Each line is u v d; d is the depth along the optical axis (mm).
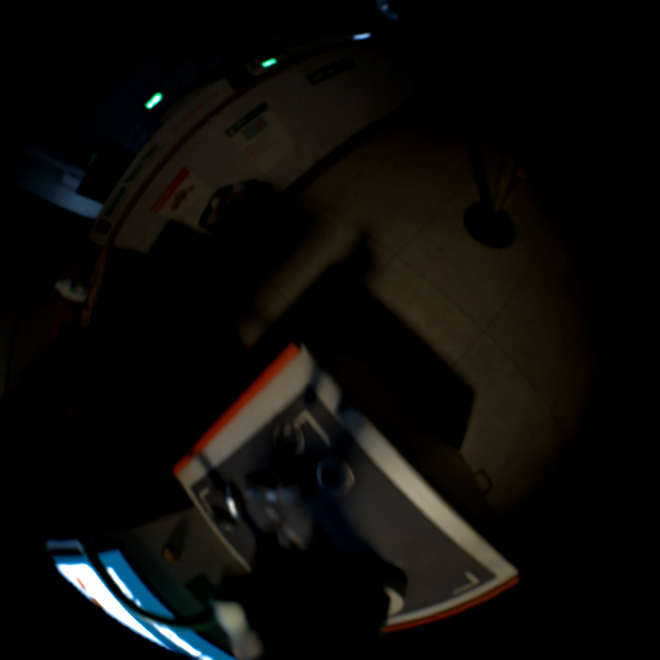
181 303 1136
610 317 485
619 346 402
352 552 208
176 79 977
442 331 945
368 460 239
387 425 295
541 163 747
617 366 390
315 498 251
